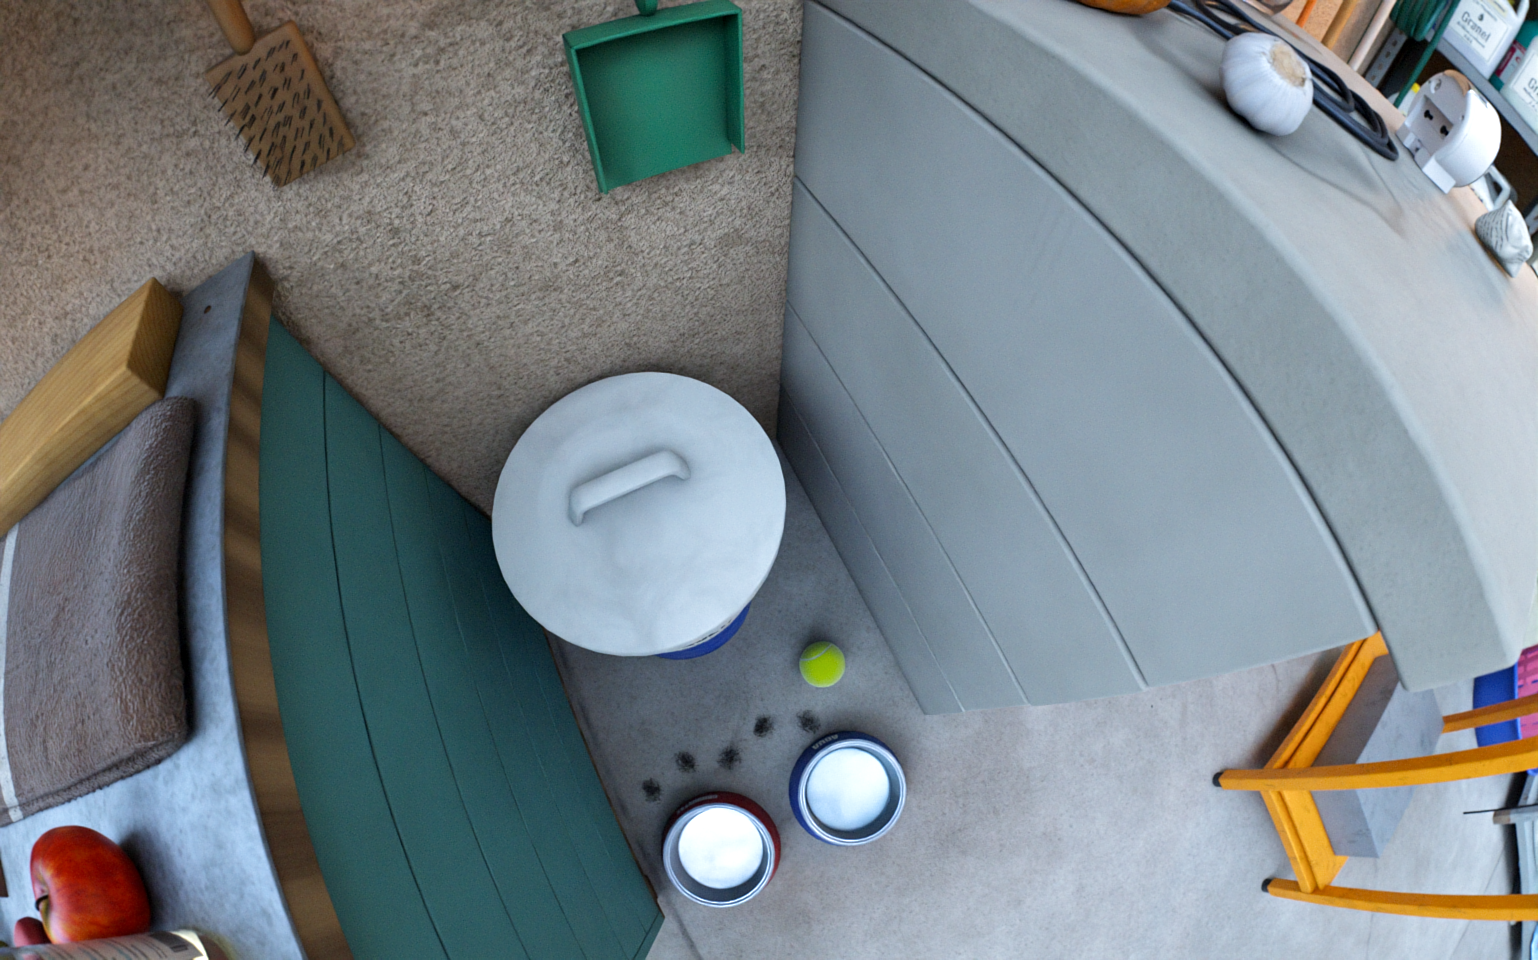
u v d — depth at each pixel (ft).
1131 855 2.163
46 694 0.427
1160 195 0.575
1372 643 2.075
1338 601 0.496
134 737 0.427
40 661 0.448
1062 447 0.991
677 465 1.611
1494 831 1.556
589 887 1.512
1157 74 0.594
